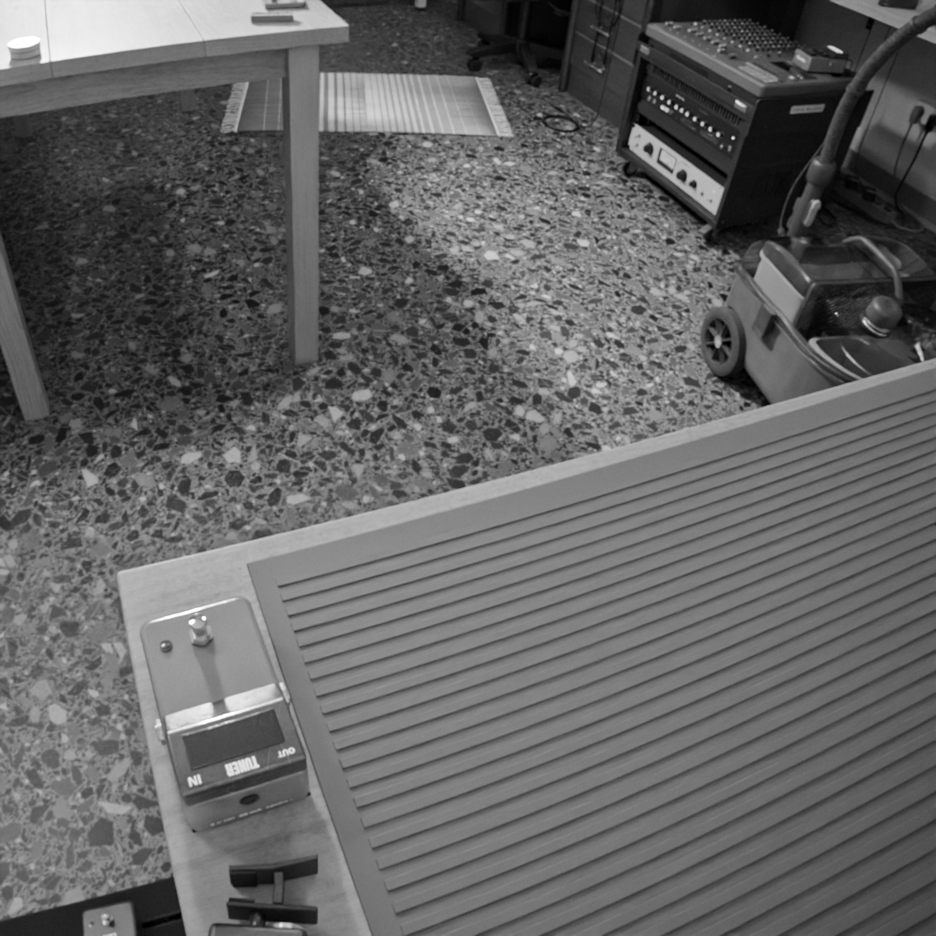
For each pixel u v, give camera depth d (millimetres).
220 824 411
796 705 458
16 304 1526
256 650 452
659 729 450
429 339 1934
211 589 531
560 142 2784
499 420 1730
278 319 1989
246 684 436
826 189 2251
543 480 603
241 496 1570
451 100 3031
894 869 383
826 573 531
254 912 368
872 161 2637
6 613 1363
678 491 590
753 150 2055
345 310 2018
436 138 2780
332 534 566
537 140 2790
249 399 1775
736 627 502
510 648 494
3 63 1209
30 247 2246
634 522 568
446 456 1651
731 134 2091
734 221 2219
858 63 2590
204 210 2389
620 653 491
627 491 591
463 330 1961
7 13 1426
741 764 432
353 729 456
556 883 389
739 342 1725
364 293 2072
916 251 2313
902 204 2548
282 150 2695
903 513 569
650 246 2271
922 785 416
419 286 2098
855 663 477
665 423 1724
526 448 1668
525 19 3193
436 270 2154
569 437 1692
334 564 542
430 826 412
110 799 1129
